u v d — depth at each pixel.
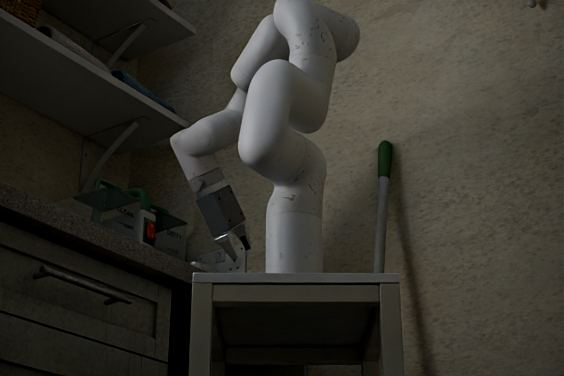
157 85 2.785
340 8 2.482
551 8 2.123
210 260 2.420
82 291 1.648
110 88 2.364
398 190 2.185
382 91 2.310
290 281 1.417
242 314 1.557
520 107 2.081
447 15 2.279
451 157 2.136
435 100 2.213
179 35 2.695
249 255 2.367
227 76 2.632
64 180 2.504
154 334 1.767
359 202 2.235
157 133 2.578
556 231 1.935
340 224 2.244
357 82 2.364
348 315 1.562
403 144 2.221
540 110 2.051
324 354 1.722
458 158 2.124
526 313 1.911
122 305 1.721
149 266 1.732
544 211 1.965
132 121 2.511
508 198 2.021
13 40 2.172
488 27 2.200
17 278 1.537
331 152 2.334
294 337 1.679
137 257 1.711
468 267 2.018
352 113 2.339
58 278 1.545
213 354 1.674
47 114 2.484
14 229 1.546
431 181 2.143
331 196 2.287
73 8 2.579
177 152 2.084
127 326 1.719
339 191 2.279
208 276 1.420
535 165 2.012
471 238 2.038
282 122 1.607
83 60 2.277
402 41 2.329
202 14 2.781
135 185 2.690
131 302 1.666
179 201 2.570
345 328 1.629
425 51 2.279
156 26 2.655
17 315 1.509
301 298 1.408
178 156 2.087
